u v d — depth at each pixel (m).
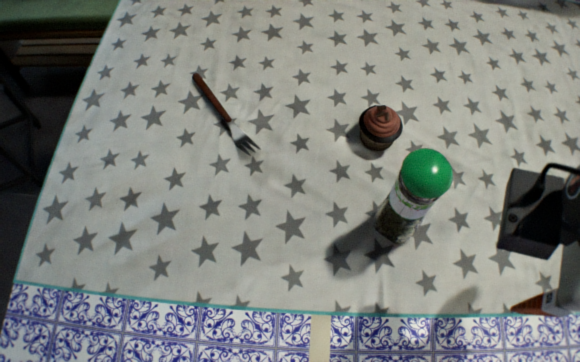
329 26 0.716
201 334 0.465
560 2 0.794
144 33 0.703
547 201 0.298
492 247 0.523
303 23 0.718
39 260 0.498
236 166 0.574
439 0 0.767
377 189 0.561
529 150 0.600
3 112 1.602
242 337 0.465
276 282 0.497
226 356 0.454
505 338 0.466
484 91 0.654
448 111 0.630
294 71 0.661
